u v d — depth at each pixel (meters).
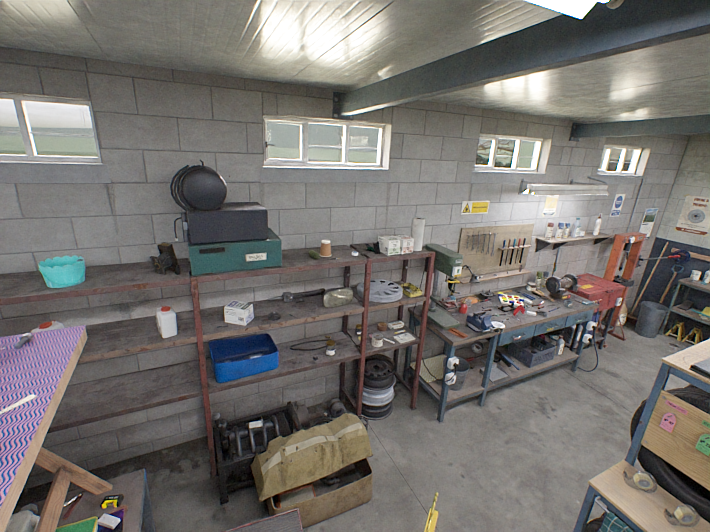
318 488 2.598
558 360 3.976
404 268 3.323
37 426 1.004
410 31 1.452
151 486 2.546
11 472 0.870
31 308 2.167
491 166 3.600
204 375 2.363
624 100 2.706
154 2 1.243
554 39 1.113
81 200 2.109
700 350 1.820
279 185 2.610
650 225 5.226
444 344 3.937
